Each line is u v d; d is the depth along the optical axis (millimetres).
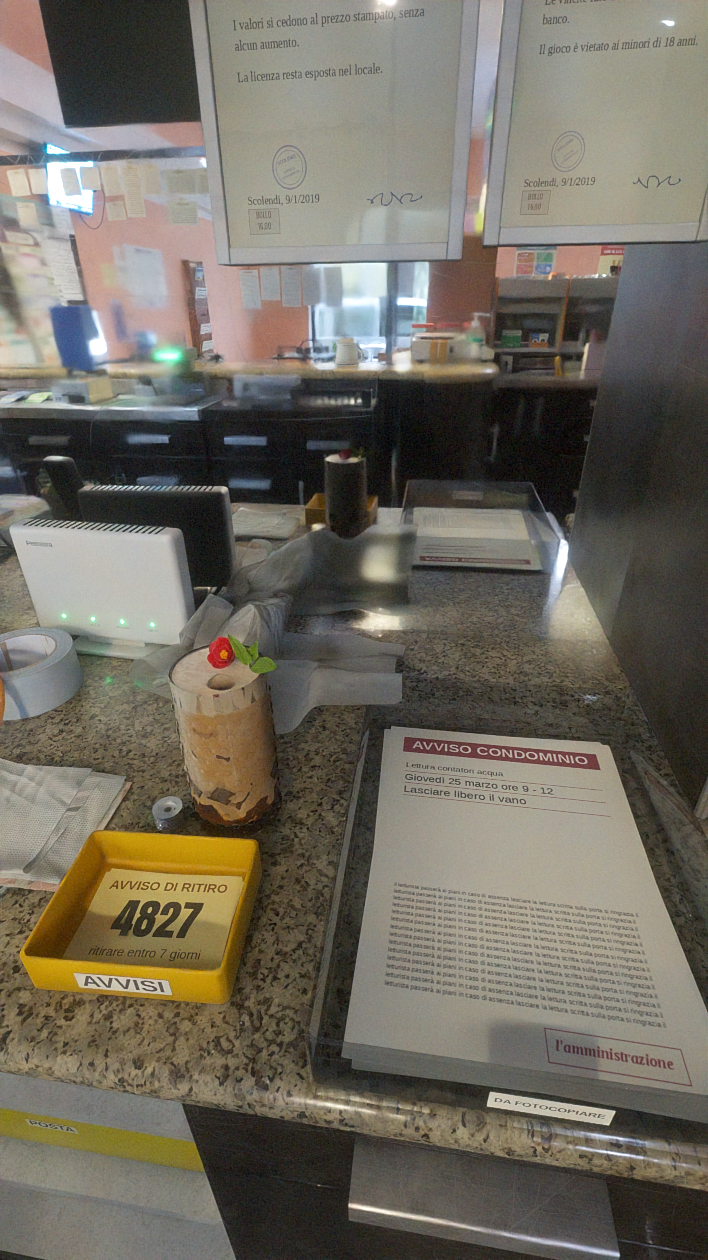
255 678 415
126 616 695
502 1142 303
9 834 464
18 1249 758
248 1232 512
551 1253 344
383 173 520
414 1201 354
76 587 689
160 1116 511
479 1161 370
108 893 421
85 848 422
